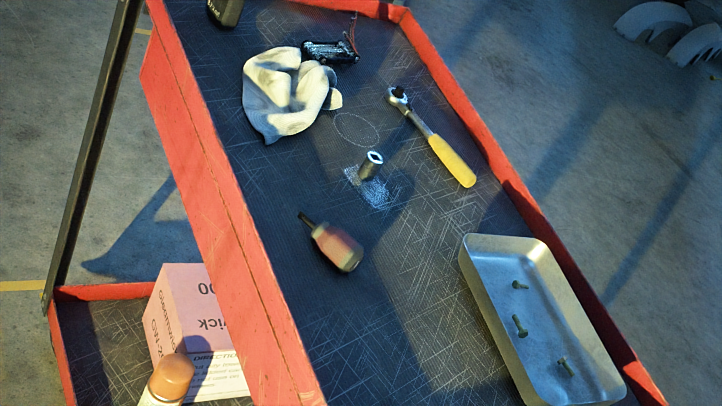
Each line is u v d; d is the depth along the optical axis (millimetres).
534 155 3125
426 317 848
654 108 4200
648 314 2752
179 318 1355
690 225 3430
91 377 1383
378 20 1273
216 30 1014
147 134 2077
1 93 1913
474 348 854
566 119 3519
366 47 1190
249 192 838
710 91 4931
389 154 1025
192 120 874
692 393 2560
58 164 1854
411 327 825
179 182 934
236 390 1486
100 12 2326
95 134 1199
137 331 1493
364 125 1041
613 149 3560
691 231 3394
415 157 1052
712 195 3791
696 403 2533
